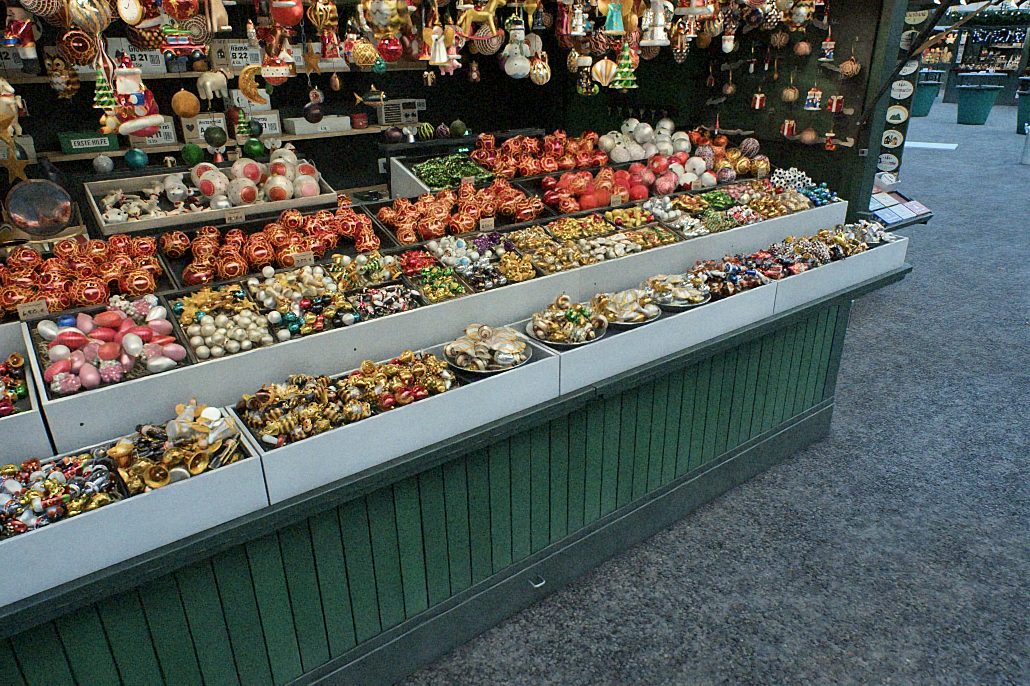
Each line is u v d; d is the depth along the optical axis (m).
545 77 1.914
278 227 1.783
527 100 4.351
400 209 2.040
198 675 1.621
